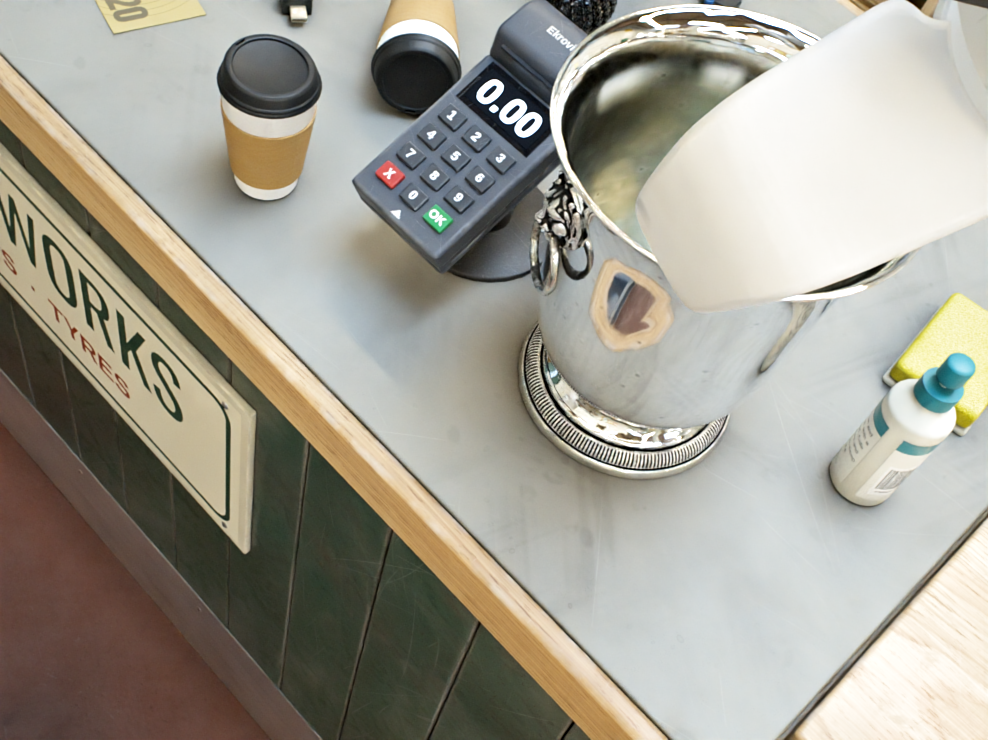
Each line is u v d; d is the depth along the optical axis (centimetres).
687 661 73.2
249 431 100.9
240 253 84.0
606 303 66.2
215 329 83.9
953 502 82.9
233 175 87.6
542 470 78.7
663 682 72.2
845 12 110.1
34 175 108.1
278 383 80.8
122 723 155.2
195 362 101.2
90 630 160.9
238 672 150.0
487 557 74.7
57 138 86.8
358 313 82.9
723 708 72.0
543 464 79.0
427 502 76.0
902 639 76.6
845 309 90.8
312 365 80.0
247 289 82.4
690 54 70.9
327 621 114.8
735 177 29.7
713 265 31.8
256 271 83.4
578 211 63.7
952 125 29.4
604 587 74.9
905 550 80.2
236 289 82.3
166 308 101.8
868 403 86.3
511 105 79.7
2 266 127.9
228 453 107.3
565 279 68.9
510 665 89.1
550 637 72.5
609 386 71.4
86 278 110.1
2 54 90.2
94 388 130.5
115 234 88.2
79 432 145.2
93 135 87.4
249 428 100.5
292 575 115.5
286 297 82.6
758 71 71.5
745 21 70.2
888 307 91.6
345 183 89.1
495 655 90.1
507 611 73.6
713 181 30.2
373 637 107.8
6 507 168.2
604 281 65.1
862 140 29.3
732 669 73.5
